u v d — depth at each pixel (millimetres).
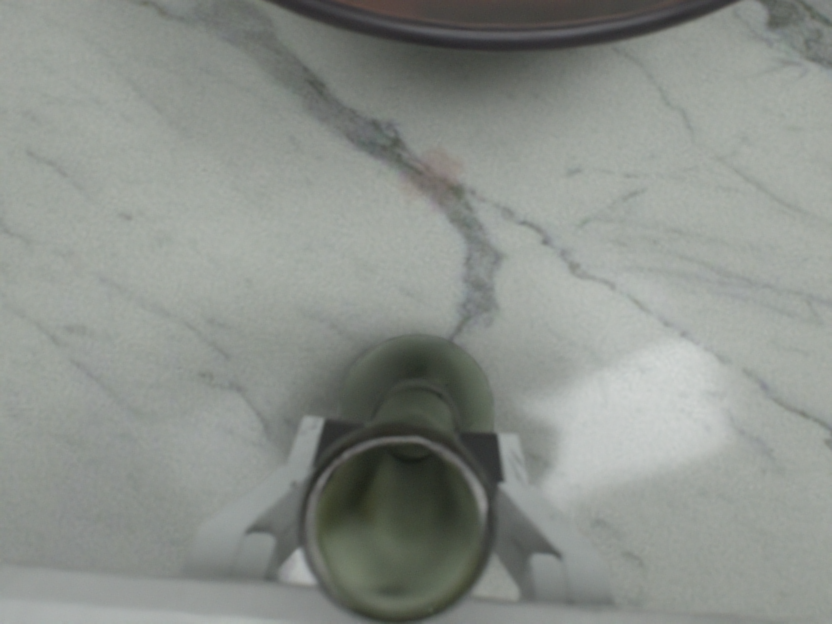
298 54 249
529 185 243
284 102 247
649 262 240
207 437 231
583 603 87
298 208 241
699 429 233
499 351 236
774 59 251
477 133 246
